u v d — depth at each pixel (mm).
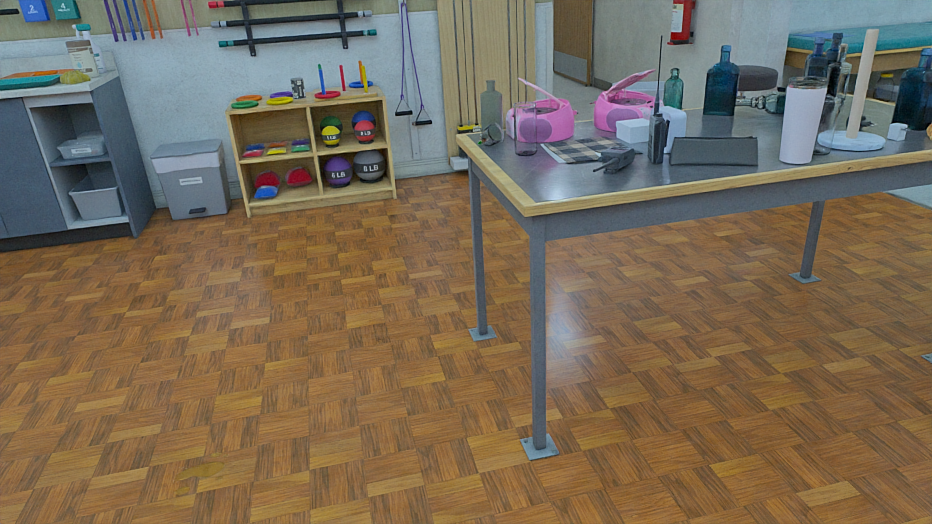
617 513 1603
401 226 3475
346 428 1958
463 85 4095
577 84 7142
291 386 2174
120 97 3599
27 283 3058
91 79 3291
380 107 3847
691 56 5081
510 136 2050
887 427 1834
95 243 3488
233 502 1706
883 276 2663
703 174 1602
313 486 1743
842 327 2325
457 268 2954
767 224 3230
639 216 1593
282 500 1703
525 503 1648
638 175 1622
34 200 3309
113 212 3489
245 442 1924
